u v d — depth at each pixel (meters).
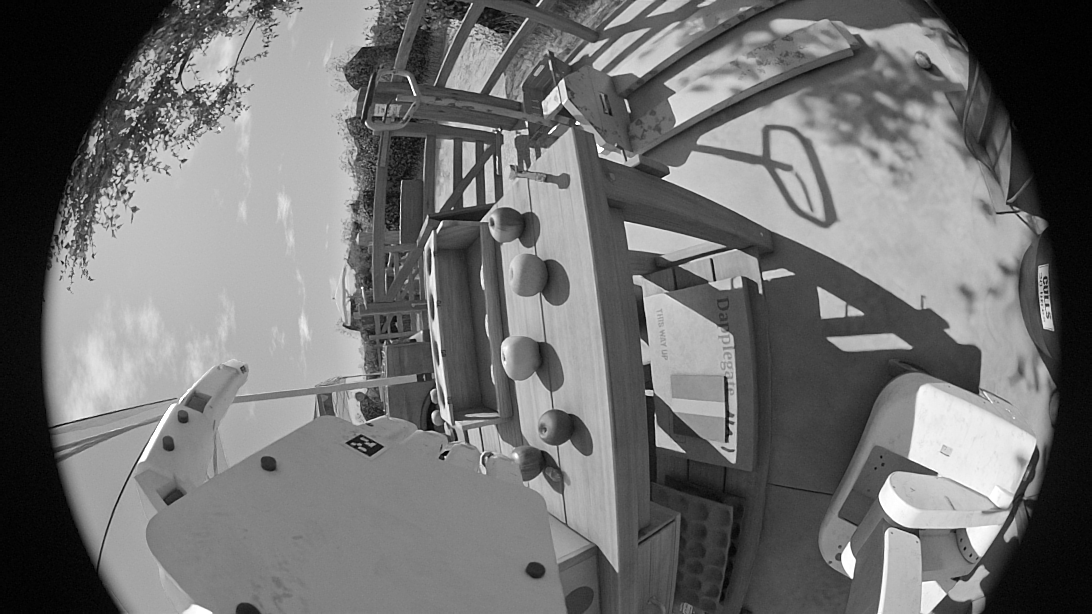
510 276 0.494
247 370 0.112
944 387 0.276
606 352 0.404
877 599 0.137
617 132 1.225
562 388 0.496
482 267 0.717
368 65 5.255
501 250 0.646
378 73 0.888
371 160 5.105
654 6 0.962
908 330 0.501
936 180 0.307
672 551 0.529
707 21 0.726
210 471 0.809
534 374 0.571
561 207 0.448
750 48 0.696
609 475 0.413
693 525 0.960
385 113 0.931
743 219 0.750
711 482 0.993
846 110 0.503
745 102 0.820
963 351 0.317
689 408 1.014
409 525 0.058
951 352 0.360
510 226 0.519
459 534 0.062
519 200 0.559
